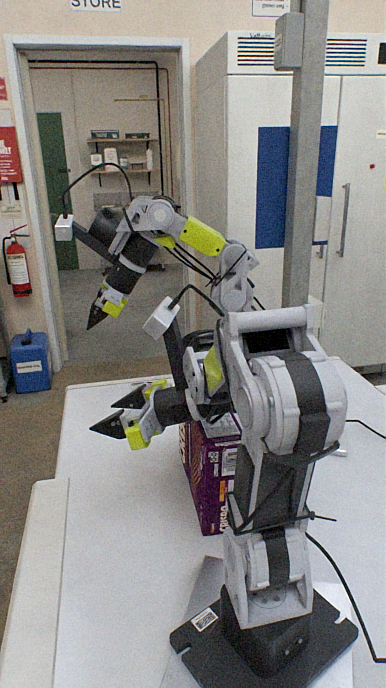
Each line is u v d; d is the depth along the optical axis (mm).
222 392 538
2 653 520
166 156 6251
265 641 447
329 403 335
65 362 3476
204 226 801
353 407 1015
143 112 6018
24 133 2738
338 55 2245
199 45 2763
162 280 5843
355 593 581
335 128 1217
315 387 336
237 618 466
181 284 5622
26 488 2120
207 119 2631
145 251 791
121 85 5857
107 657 514
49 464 2287
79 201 6261
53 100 5771
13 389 3075
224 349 400
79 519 716
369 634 531
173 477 806
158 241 797
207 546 659
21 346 2916
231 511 445
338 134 2379
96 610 569
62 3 2558
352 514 710
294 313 394
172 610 566
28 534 684
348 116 2354
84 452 884
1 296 3022
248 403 349
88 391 1123
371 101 2349
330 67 2257
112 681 490
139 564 633
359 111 2356
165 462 847
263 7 2753
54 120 5854
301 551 446
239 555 449
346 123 2365
